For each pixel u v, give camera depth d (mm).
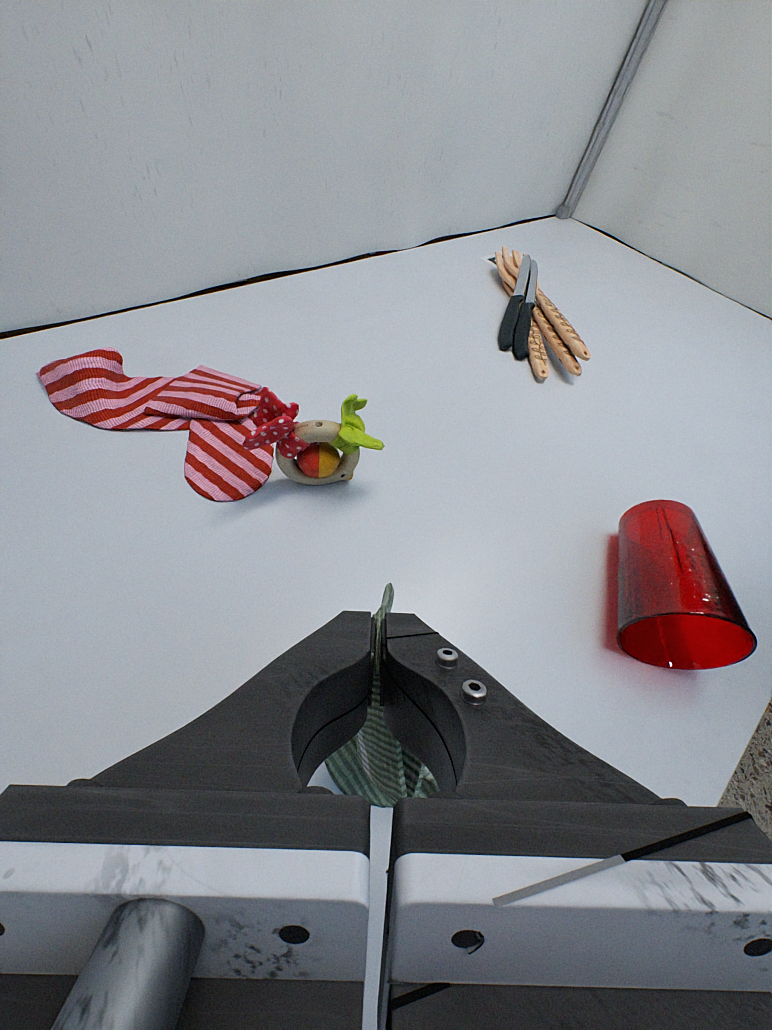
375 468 378
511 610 314
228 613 282
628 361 551
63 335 423
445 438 414
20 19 291
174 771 57
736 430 493
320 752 85
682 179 701
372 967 195
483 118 590
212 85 383
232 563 304
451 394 457
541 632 307
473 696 74
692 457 452
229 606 285
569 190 824
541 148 702
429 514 356
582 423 459
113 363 370
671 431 474
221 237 481
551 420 455
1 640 253
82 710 238
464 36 489
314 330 491
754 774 1038
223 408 367
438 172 600
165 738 63
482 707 74
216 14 354
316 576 307
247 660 267
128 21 324
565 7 547
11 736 227
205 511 326
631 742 271
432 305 564
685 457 450
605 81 684
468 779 58
